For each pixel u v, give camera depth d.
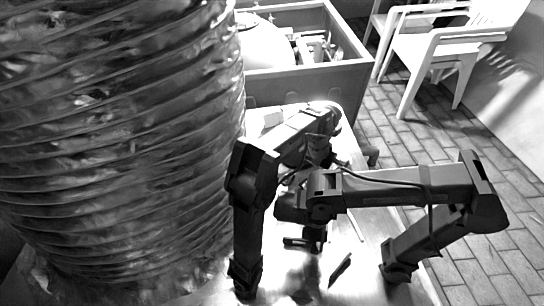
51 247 0.592
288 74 1.354
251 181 0.467
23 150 0.409
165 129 0.487
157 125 0.465
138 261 0.644
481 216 0.394
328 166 0.754
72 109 0.380
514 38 1.953
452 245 1.376
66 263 0.645
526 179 1.617
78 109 0.382
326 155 0.736
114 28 0.355
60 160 0.434
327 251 0.758
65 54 0.339
